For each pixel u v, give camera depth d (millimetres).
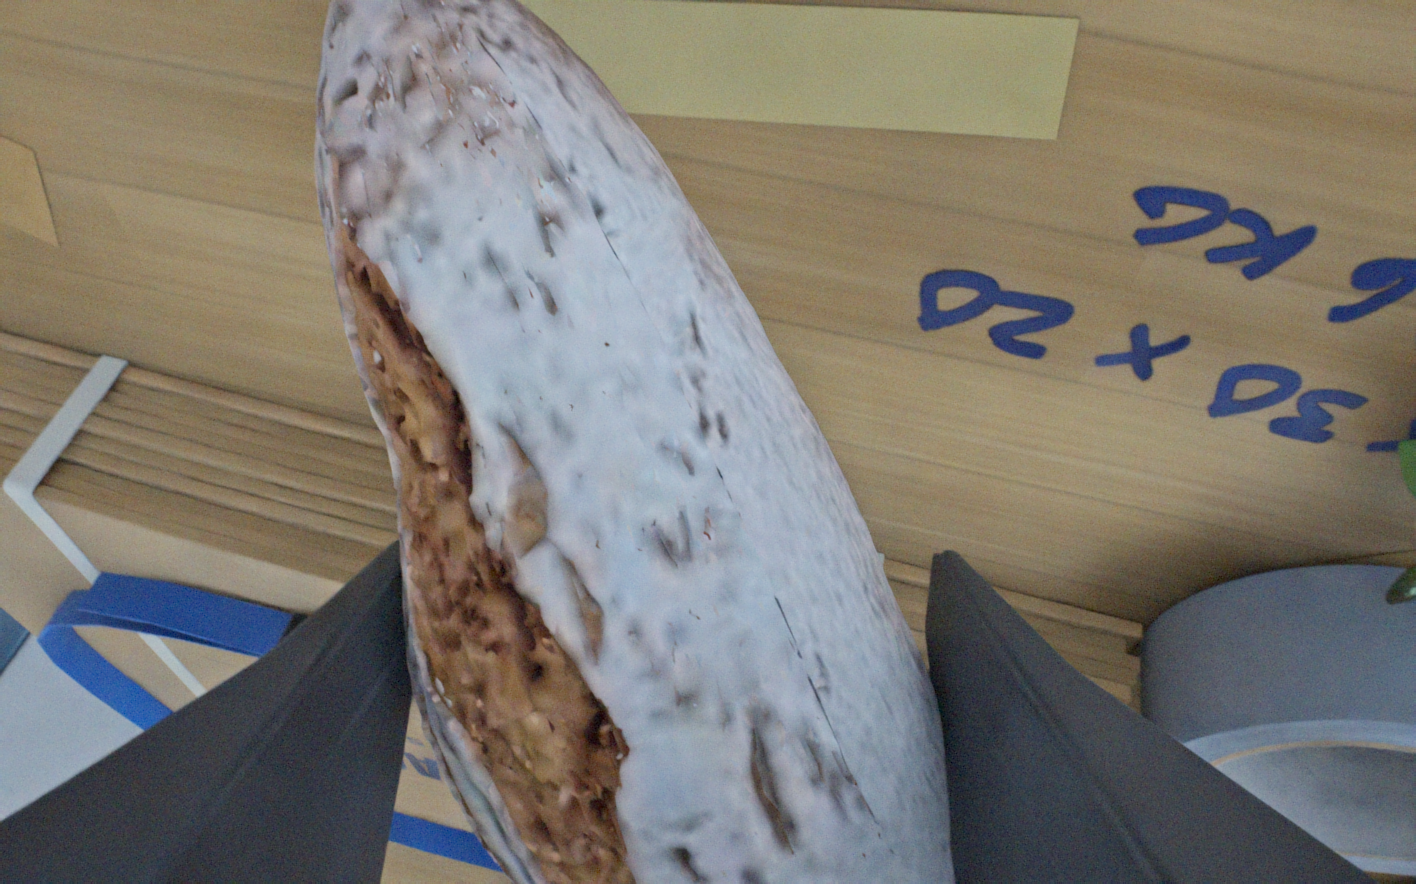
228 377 320
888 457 267
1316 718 233
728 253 222
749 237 217
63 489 302
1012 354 226
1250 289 195
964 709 109
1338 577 252
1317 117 163
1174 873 69
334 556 296
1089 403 232
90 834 69
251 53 210
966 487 269
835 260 216
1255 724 242
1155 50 162
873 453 267
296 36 203
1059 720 88
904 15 168
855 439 264
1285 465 232
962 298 216
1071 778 83
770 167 201
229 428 319
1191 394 222
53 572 353
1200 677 264
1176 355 214
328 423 321
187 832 71
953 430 252
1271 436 225
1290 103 163
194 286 284
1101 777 80
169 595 317
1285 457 230
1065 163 183
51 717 643
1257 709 244
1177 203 184
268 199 246
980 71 173
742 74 185
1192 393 221
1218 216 183
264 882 81
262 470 308
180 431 315
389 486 309
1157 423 232
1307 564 259
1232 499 246
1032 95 174
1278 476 235
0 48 227
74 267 292
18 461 309
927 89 178
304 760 89
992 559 294
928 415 249
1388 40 151
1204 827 74
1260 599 260
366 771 104
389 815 112
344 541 302
